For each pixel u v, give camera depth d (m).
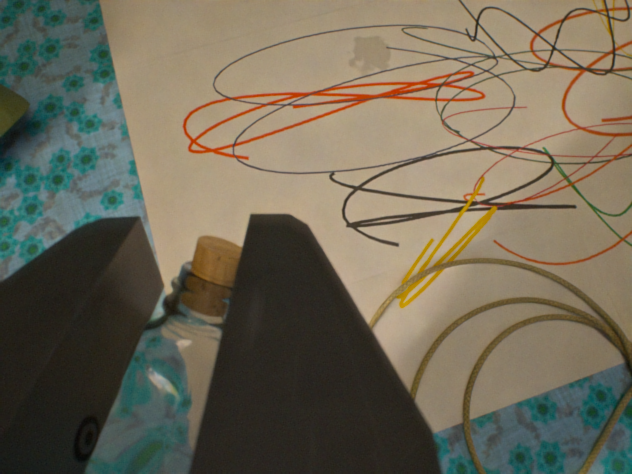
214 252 0.097
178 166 0.292
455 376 0.260
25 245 0.277
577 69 0.315
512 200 0.288
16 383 0.064
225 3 0.326
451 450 0.249
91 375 0.079
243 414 0.059
